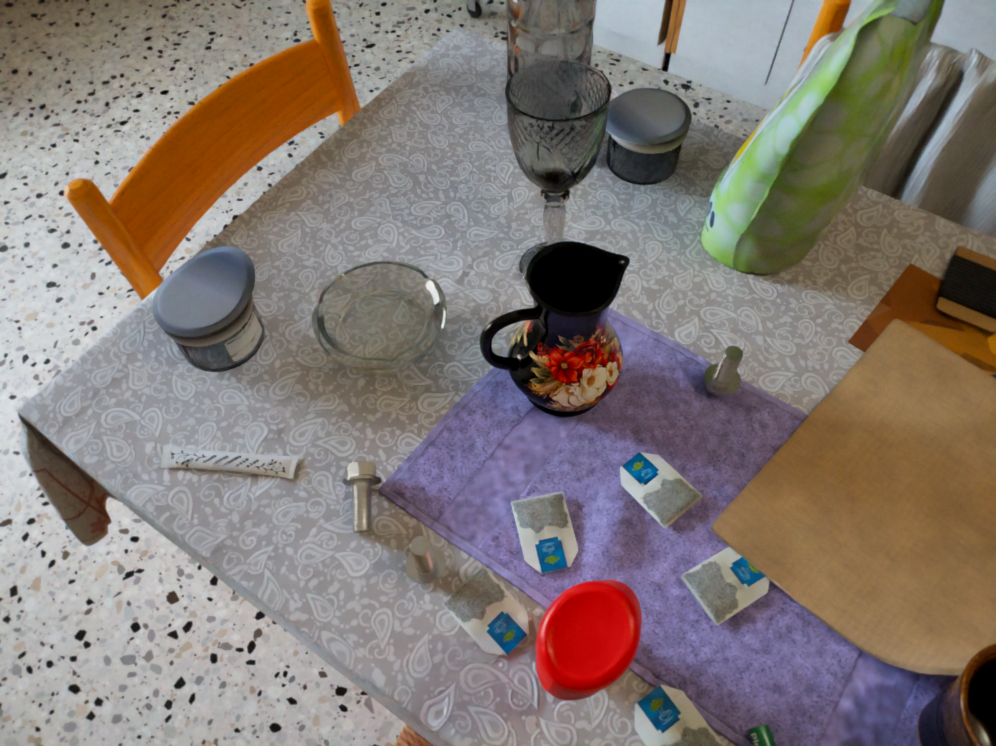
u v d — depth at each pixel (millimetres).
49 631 1342
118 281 1772
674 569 592
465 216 805
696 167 836
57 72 2205
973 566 583
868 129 585
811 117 563
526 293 747
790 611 573
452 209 811
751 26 1836
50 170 1981
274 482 645
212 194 875
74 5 2388
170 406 687
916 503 612
